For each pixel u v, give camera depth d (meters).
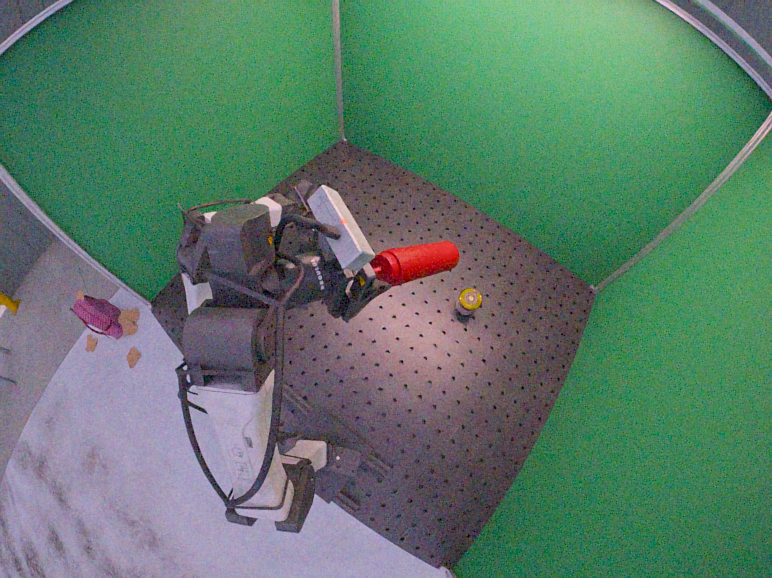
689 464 0.242
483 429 0.780
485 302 0.952
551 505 0.492
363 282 0.306
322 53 0.835
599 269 0.926
